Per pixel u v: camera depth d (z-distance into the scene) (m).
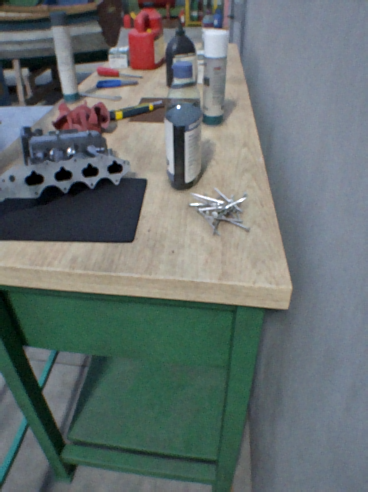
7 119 1.004
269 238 0.511
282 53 0.863
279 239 0.509
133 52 1.355
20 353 0.744
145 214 0.567
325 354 0.473
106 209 0.573
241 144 0.785
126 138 0.825
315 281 0.534
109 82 1.213
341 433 0.399
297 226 0.658
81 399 1.082
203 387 1.107
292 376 0.646
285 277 0.446
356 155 0.395
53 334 0.722
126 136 0.835
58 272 0.469
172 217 0.559
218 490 0.942
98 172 0.612
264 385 0.937
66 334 0.716
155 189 0.632
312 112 0.583
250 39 1.705
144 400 1.077
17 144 0.814
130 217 0.554
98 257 0.484
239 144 0.785
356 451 0.360
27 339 0.745
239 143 0.790
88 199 0.599
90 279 0.469
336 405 0.420
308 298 0.567
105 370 1.160
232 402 0.681
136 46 1.339
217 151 0.758
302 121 0.649
